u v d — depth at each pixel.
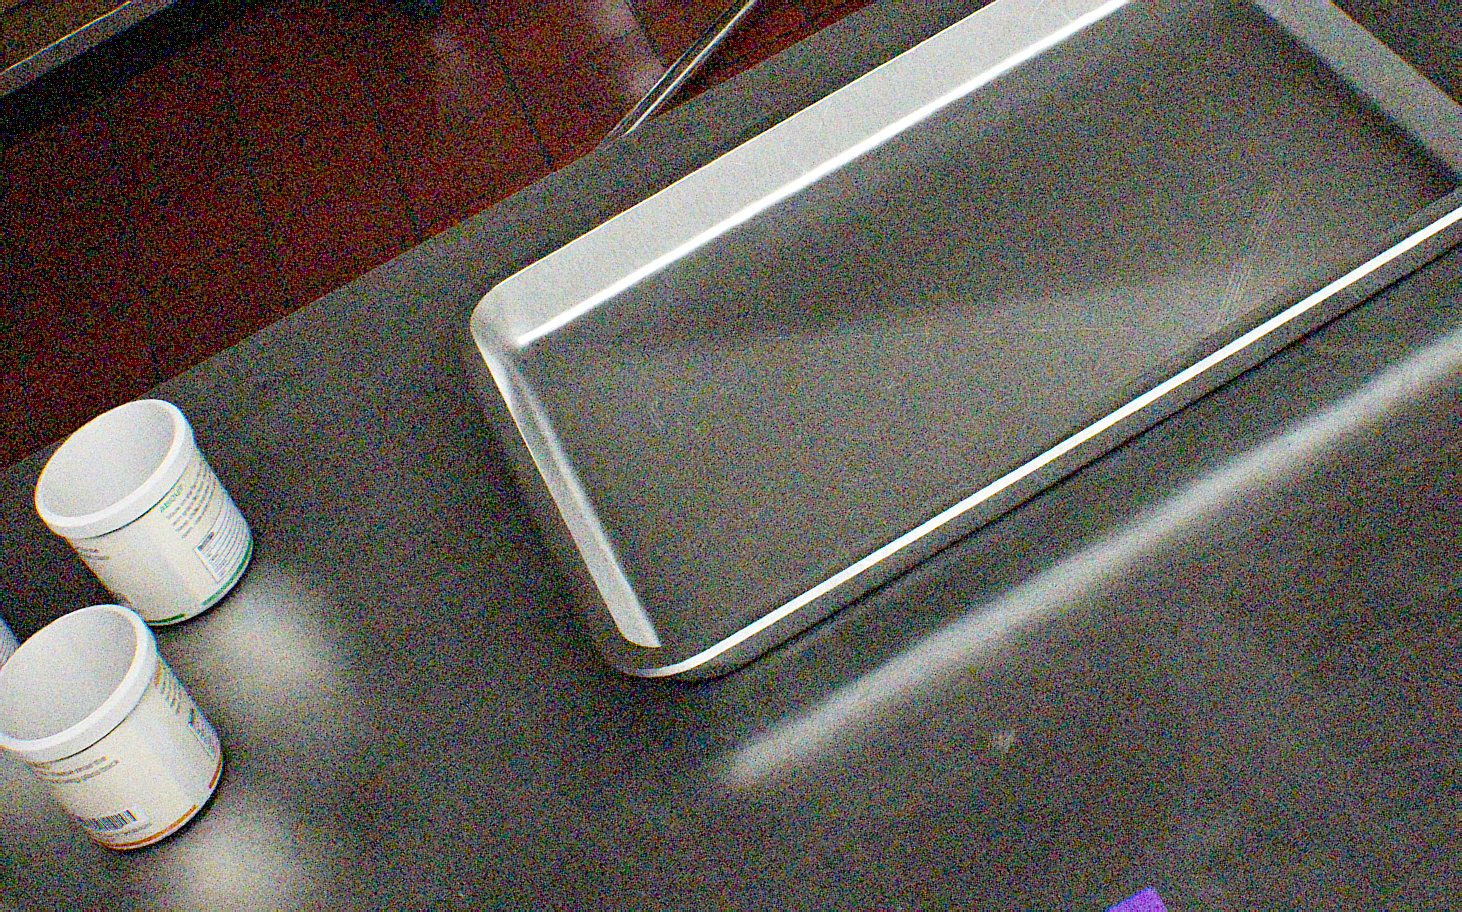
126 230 3.087
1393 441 0.876
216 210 3.041
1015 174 1.055
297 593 1.032
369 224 2.894
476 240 1.167
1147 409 0.910
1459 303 0.912
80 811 0.944
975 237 1.036
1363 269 0.899
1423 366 0.896
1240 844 0.780
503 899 0.873
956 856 0.817
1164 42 1.083
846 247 1.061
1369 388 0.898
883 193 1.079
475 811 0.908
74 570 1.099
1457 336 0.900
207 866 0.937
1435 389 0.886
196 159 3.147
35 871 0.969
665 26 2.966
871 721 0.872
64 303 3.019
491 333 1.077
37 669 0.965
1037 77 1.098
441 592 1.000
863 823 0.840
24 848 0.980
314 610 1.021
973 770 0.840
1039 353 0.972
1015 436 0.944
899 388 0.987
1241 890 0.767
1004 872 0.805
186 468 1.023
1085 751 0.828
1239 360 0.915
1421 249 0.919
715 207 1.095
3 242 3.181
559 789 0.901
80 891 0.951
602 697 0.927
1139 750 0.821
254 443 1.117
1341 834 0.769
